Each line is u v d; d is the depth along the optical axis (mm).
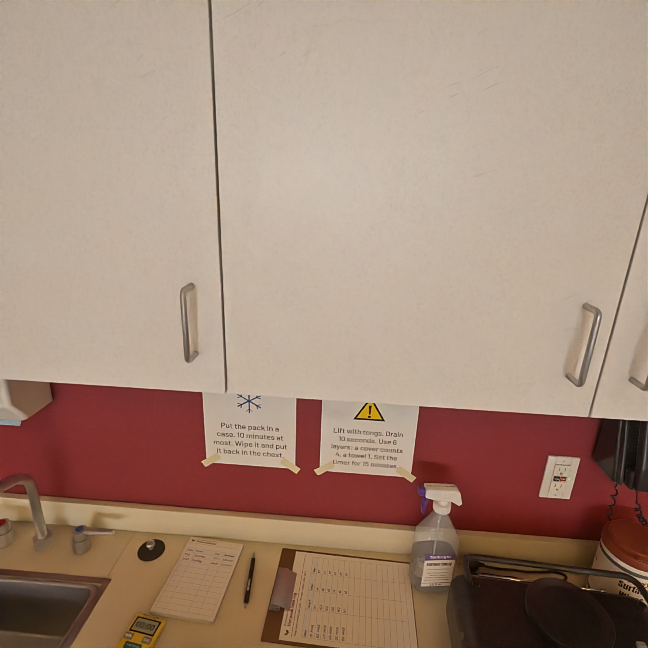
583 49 434
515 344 540
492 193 484
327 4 438
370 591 950
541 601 785
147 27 456
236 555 1023
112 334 575
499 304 525
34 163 510
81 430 1029
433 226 501
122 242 534
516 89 450
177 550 1040
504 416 937
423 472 998
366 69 454
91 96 482
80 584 945
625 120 452
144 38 459
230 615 889
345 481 1022
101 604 902
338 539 1053
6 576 959
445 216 496
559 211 486
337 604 918
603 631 736
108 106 484
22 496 1094
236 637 847
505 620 769
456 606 810
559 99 450
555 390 556
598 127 456
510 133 464
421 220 499
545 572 1012
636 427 854
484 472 986
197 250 530
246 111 475
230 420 988
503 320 531
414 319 539
